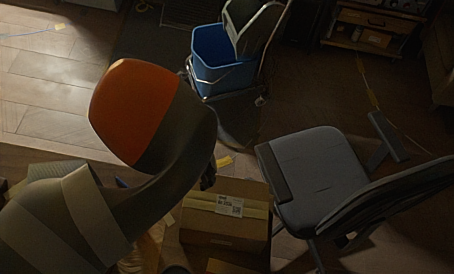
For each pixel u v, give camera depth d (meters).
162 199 0.448
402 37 2.851
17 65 2.418
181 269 0.966
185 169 0.459
